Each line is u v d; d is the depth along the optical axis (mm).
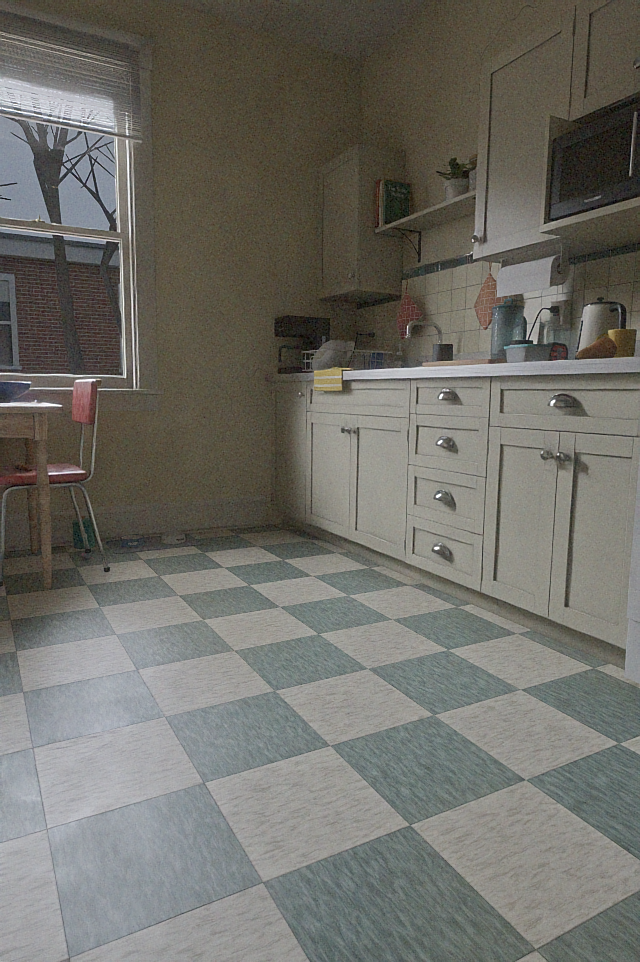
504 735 1512
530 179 2368
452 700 1682
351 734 1510
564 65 2199
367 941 940
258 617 2287
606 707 1653
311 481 3396
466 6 3019
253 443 3786
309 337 3731
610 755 1433
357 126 3848
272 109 3583
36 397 3174
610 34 2049
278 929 960
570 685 1776
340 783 1320
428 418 2488
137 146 3250
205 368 3587
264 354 3747
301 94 3653
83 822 1193
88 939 939
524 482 2081
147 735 1497
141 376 3406
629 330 1883
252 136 3547
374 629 2182
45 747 1442
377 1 3224
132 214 3298
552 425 1957
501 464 2167
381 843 1145
